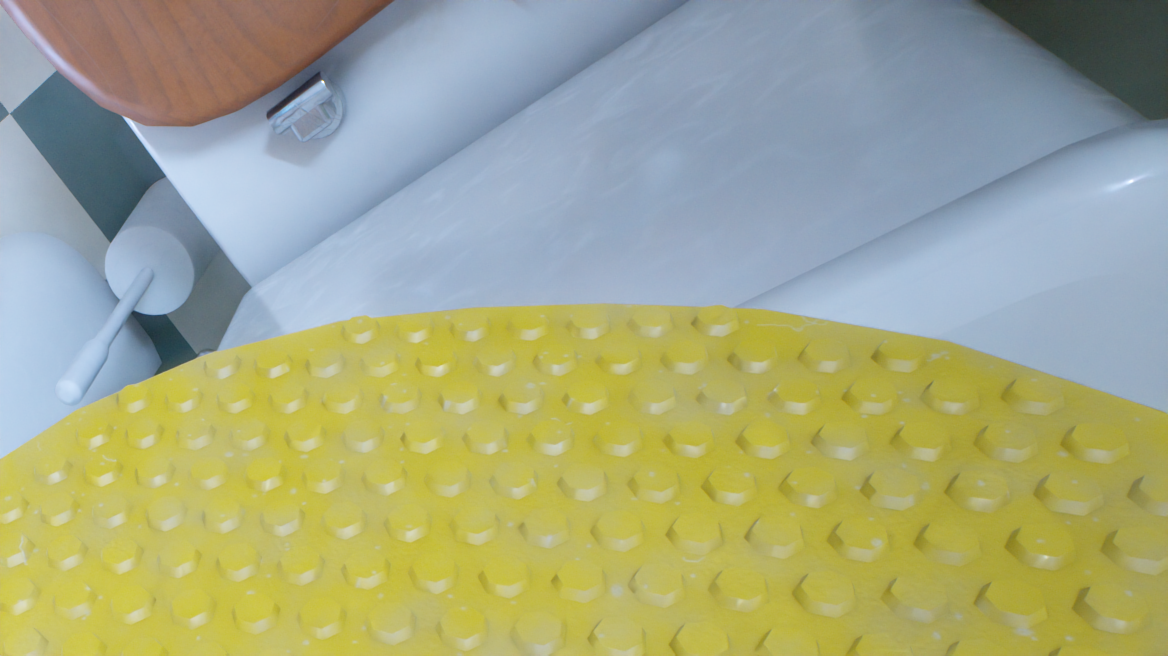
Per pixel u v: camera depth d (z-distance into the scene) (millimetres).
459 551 66
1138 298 247
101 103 651
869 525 60
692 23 522
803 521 62
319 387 80
